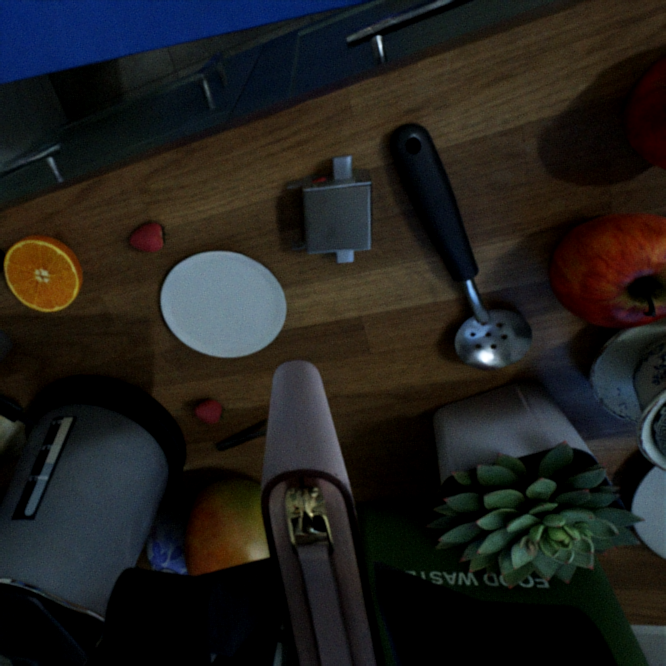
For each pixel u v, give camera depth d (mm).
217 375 517
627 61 314
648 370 364
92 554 433
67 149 910
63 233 482
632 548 490
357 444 514
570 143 342
